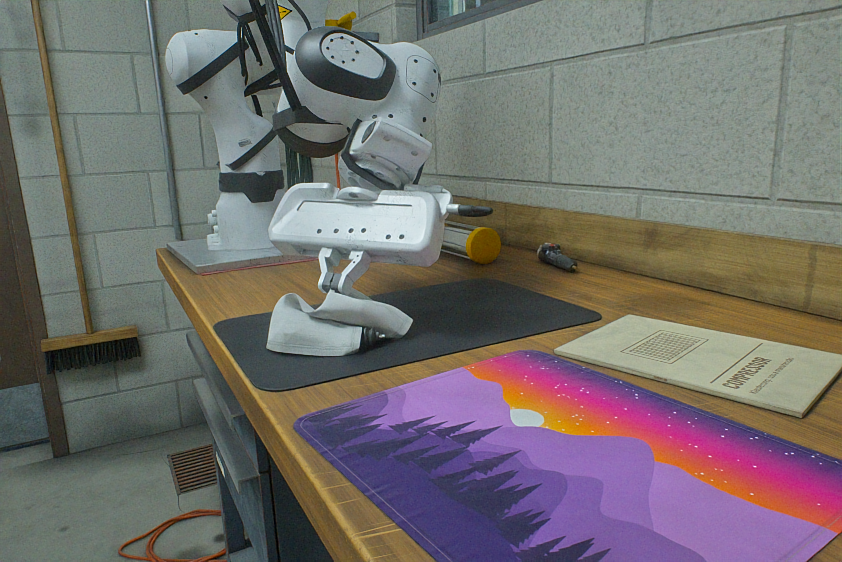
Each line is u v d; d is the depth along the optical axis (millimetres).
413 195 642
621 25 876
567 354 575
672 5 798
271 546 930
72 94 2032
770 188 717
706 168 788
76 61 2020
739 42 725
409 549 316
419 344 622
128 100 2113
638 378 522
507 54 1115
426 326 680
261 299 828
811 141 669
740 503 344
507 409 471
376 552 315
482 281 878
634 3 851
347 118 710
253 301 819
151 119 2157
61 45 1993
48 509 1896
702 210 801
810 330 627
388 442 426
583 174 986
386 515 346
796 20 665
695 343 586
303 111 699
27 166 2010
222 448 991
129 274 2217
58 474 2097
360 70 667
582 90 962
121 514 1856
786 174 698
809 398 461
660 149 847
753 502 344
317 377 546
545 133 1053
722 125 759
